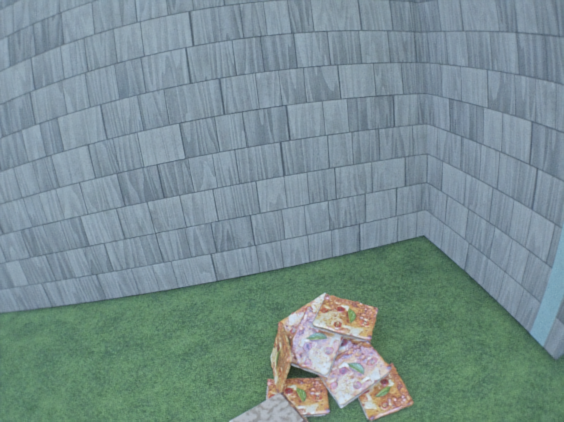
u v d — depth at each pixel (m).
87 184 1.270
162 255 1.447
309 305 1.102
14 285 1.350
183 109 1.246
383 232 1.616
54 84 1.092
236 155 1.352
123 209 1.340
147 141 1.262
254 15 1.159
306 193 1.467
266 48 1.217
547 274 0.867
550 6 0.599
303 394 0.926
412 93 1.386
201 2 1.103
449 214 1.422
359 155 1.449
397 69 1.334
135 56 1.131
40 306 1.418
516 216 0.999
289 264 1.580
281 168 1.407
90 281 1.425
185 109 1.247
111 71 1.132
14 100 1.067
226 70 1.222
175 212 1.389
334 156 1.430
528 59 0.773
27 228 1.272
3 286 1.338
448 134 1.314
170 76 1.189
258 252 1.528
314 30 1.219
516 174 0.966
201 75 1.211
